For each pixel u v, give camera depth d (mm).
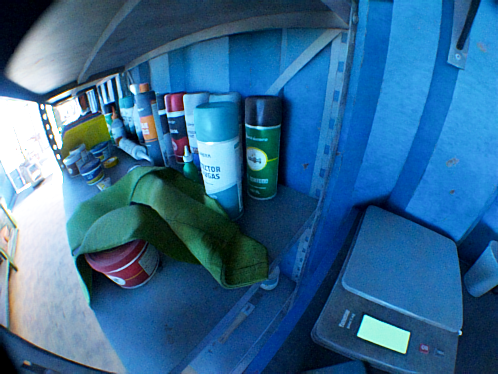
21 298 583
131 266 202
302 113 327
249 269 269
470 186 210
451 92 166
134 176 362
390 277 202
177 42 356
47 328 565
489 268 170
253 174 363
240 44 315
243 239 293
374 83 245
